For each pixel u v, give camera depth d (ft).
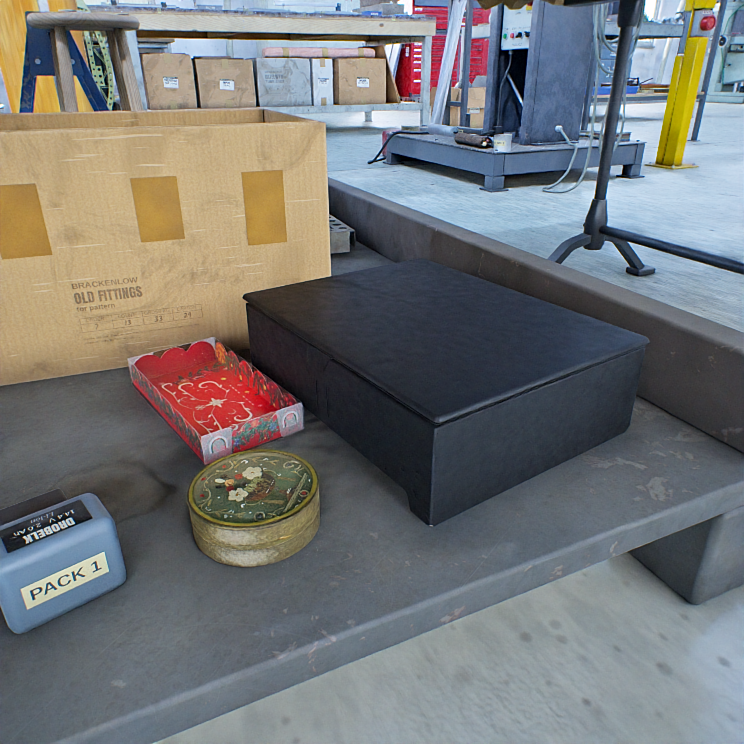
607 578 2.071
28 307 2.243
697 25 9.789
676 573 1.980
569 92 9.127
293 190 2.416
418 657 1.796
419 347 1.807
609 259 5.546
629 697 1.681
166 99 14.494
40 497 1.458
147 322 2.420
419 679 1.731
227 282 2.470
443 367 1.683
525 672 1.750
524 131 9.103
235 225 2.390
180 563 1.480
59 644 1.274
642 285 4.874
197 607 1.358
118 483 1.769
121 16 5.488
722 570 1.918
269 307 2.122
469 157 9.000
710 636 1.860
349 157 12.183
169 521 1.618
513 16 9.022
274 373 2.195
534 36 8.558
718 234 6.353
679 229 6.563
